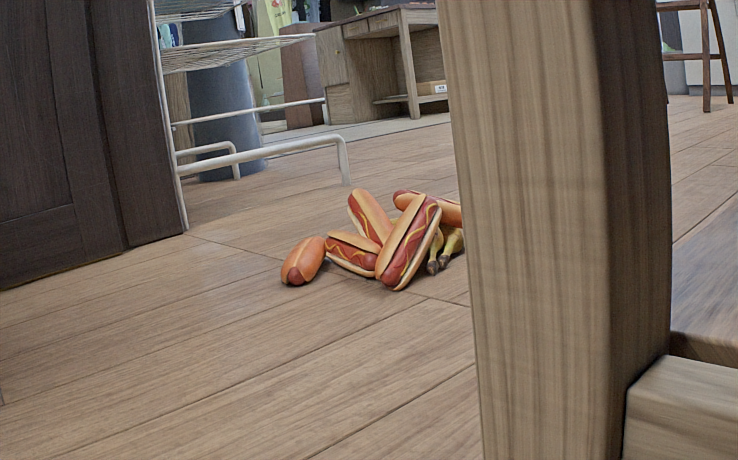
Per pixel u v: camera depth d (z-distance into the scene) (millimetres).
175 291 766
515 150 139
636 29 131
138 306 720
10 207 887
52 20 885
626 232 133
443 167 1527
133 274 882
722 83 3137
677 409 131
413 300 622
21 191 898
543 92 129
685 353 163
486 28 136
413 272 667
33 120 899
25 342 626
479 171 150
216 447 386
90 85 953
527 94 132
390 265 653
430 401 416
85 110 953
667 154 148
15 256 892
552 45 123
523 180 140
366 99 4245
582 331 137
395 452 359
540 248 141
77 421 431
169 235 1120
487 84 140
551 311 143
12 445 390
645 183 139
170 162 1109
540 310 145
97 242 994
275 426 407
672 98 3262
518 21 128
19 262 897
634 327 142
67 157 941
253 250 932
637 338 145
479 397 172
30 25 867
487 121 143
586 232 130
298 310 639
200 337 594
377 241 730
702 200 850
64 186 952
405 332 544
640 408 140
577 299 136
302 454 369
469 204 155
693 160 1194
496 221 149
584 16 116
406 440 371
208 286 769
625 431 145
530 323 149
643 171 137
